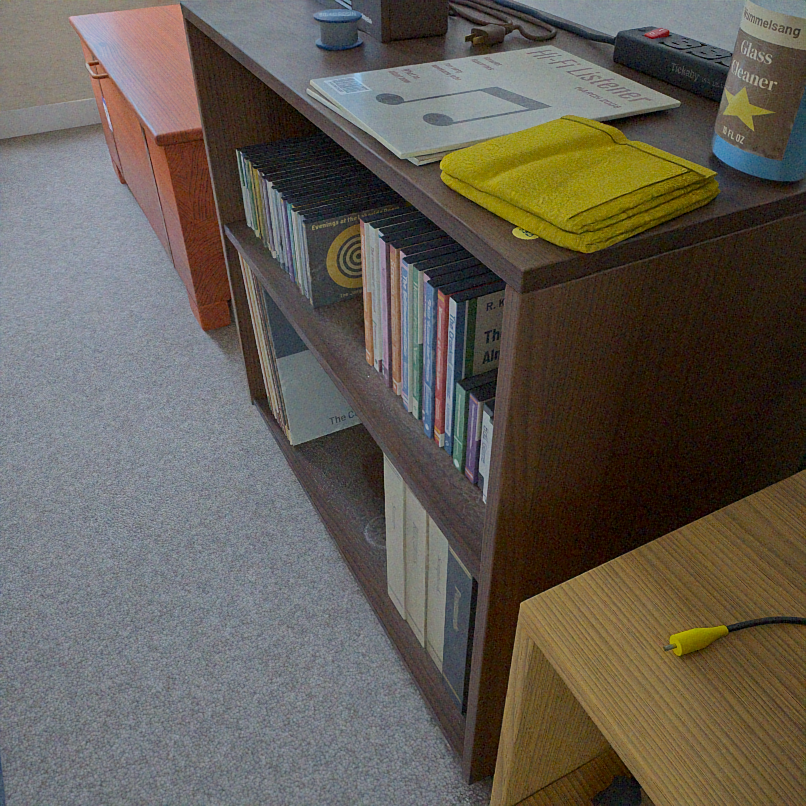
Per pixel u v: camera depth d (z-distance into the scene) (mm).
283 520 1311
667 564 489
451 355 720
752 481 791
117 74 1745
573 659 436
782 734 402
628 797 612
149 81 1704
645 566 488
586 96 683
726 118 565
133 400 1565
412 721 1032
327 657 1107
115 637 1134
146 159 1735
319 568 1232
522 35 869
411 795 957
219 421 1514
